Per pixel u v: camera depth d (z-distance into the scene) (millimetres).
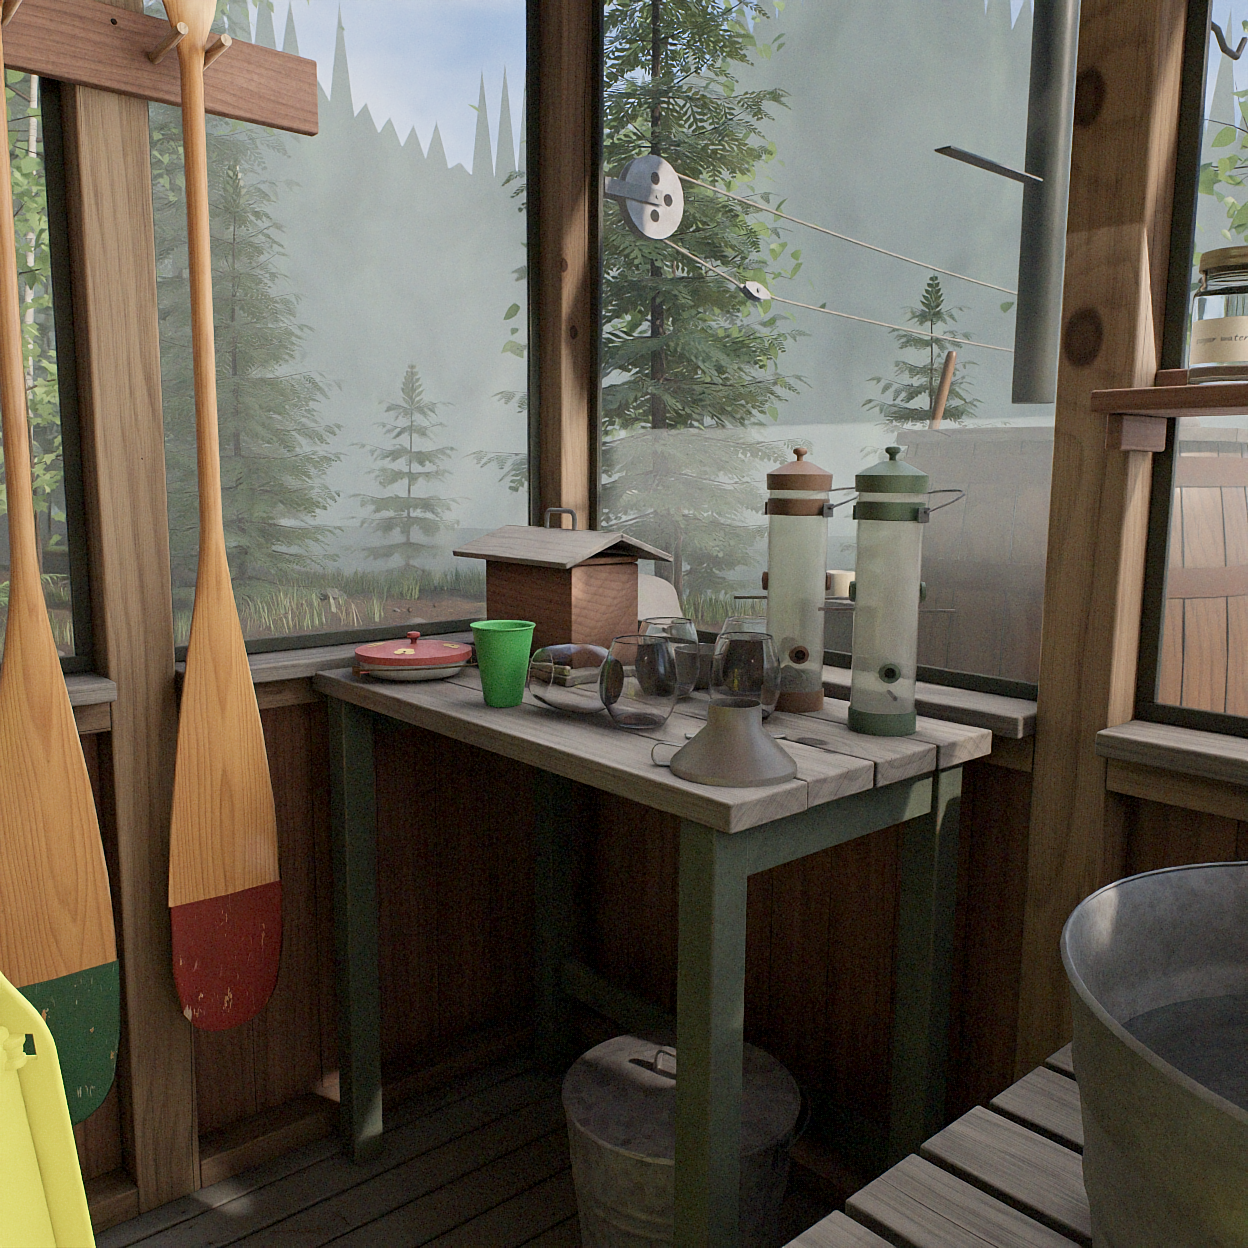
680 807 1053
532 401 1965
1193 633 1482
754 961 1783
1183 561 1474
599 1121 1310
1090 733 1253
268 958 1591
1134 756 1182
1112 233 1187
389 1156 1729
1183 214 1191
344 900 1650
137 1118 1566
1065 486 1251
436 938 1960
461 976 2007
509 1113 1852
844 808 1186
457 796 1957
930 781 1295
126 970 1534
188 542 7796
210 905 1522
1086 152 1200
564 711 1379
